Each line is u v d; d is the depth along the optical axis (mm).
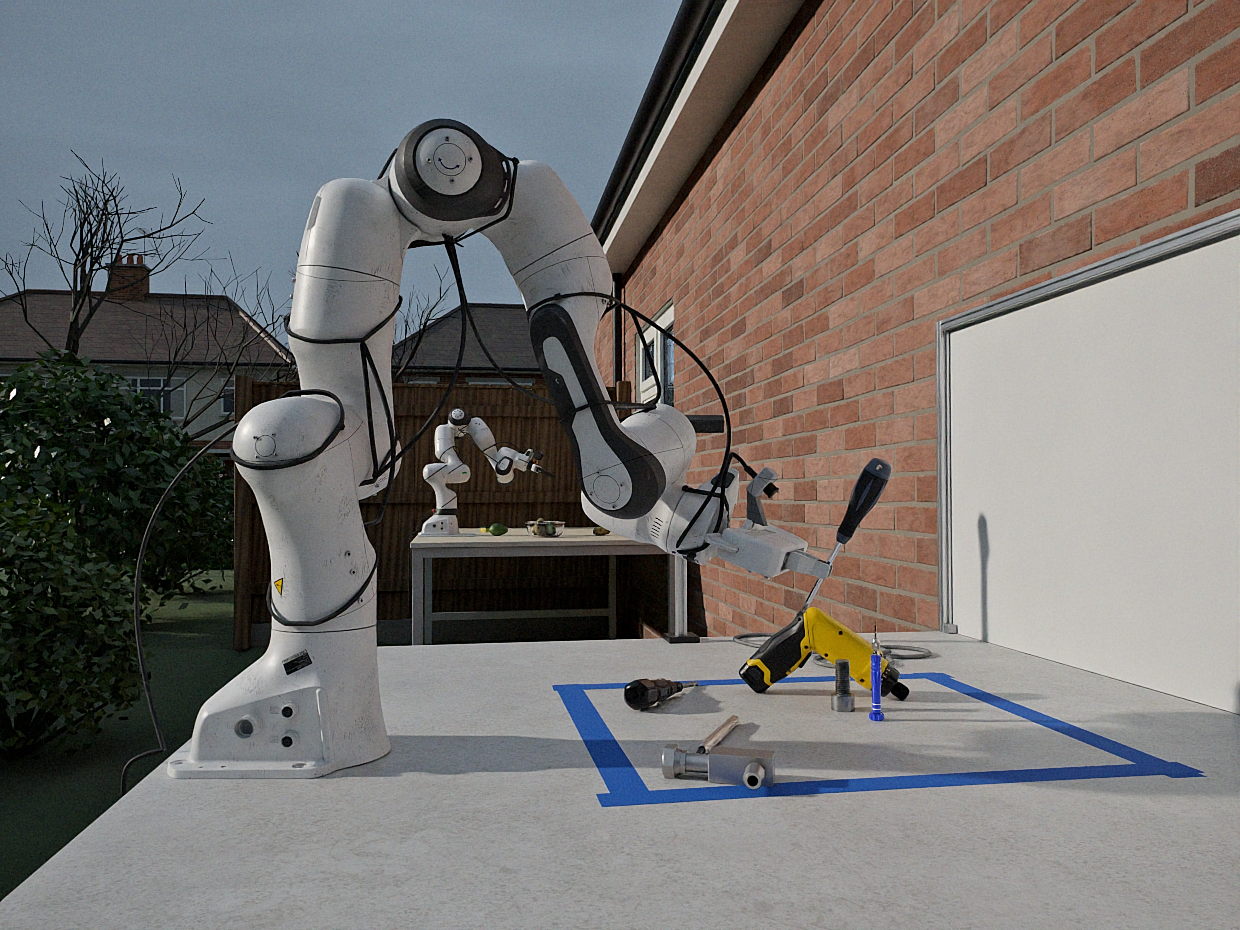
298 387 6382
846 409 2745
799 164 3155
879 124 2524
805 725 1158
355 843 773
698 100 3877
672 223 5185
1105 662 1472
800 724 1163
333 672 993
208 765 968
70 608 4058
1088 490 1510
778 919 633
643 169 4841
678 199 5034
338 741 981
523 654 1678
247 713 977
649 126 4391
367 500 6397
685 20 3442
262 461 923
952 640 1827
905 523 2372
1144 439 1387
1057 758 1016
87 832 807
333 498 973
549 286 1062
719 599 4189
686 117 4050
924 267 2272
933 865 724
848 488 2732
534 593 6599
